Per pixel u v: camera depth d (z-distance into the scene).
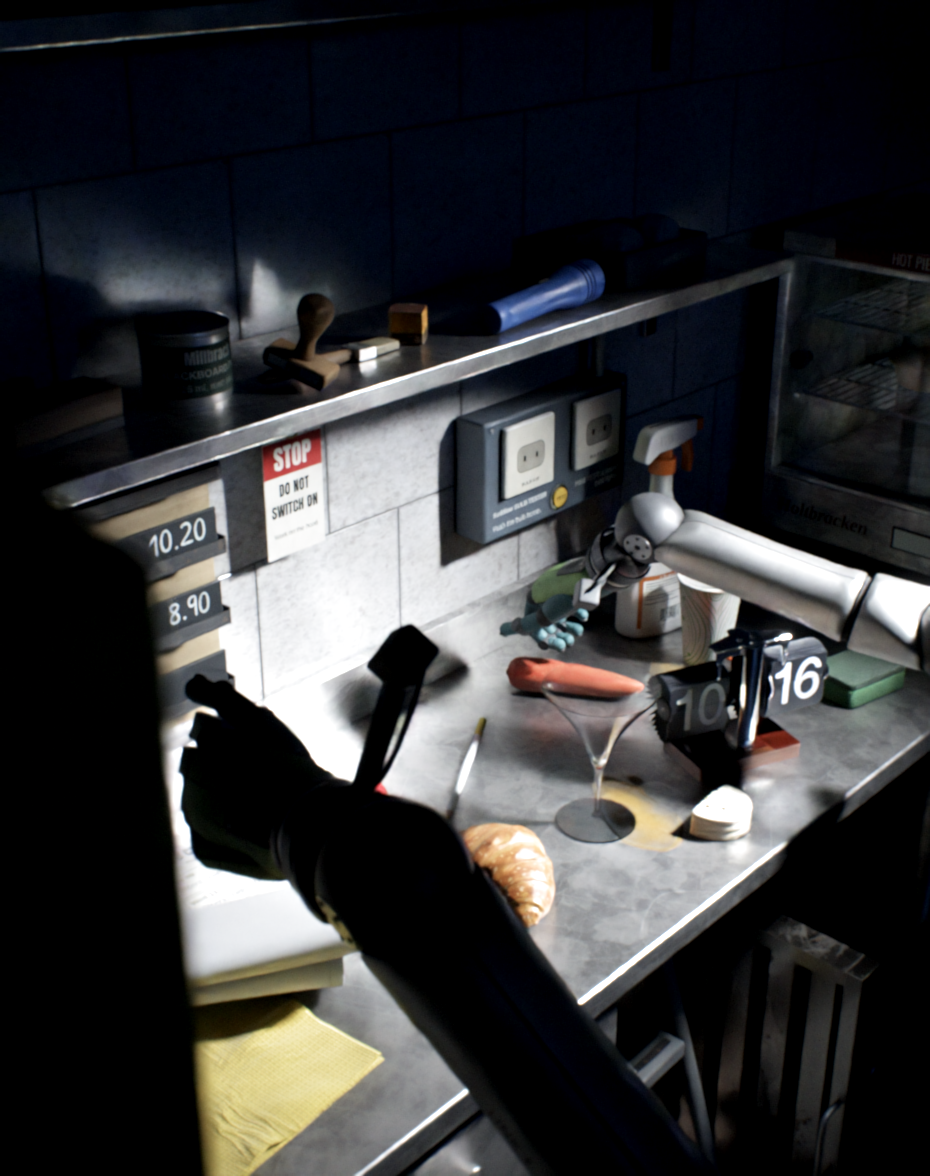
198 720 0.878
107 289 1.331
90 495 1.134
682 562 1.539
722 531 1.532
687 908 1.400
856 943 1.935
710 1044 1.975
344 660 1.696
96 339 1.337
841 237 1.944
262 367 1.371
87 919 0.120
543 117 1.682
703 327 2.033
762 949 1.892
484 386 1.738
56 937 0.119
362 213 1.525
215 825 0.822
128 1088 0.129
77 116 1.262
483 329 1.469
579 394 1.791
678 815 1.537
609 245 1.626
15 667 0.109
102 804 0.118
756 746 1.614
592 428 1.812
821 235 1.960
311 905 0.721
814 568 1.501
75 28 1.017
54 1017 0.121
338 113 1.466
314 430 1.519
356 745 1.661
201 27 1.089
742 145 1.979
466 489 1.731
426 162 1.570
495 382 1.751
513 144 1.659
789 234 1.990
